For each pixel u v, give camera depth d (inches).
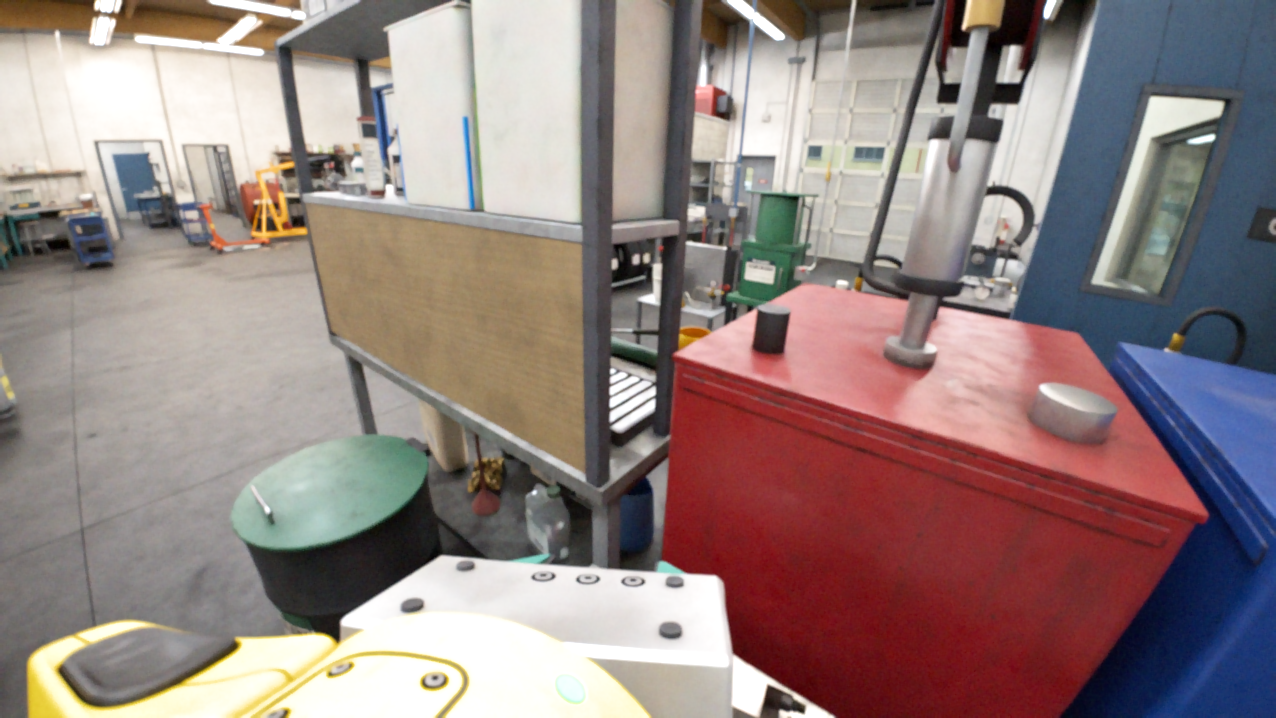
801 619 29.24
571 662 2.77
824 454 24.99
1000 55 31.96
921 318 28.37
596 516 40.82
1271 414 23.84
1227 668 15.84
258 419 105.54
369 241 50.02
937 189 25.22
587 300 31.56
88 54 306.47
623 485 39.54
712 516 31.37
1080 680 19.83
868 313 41.01
